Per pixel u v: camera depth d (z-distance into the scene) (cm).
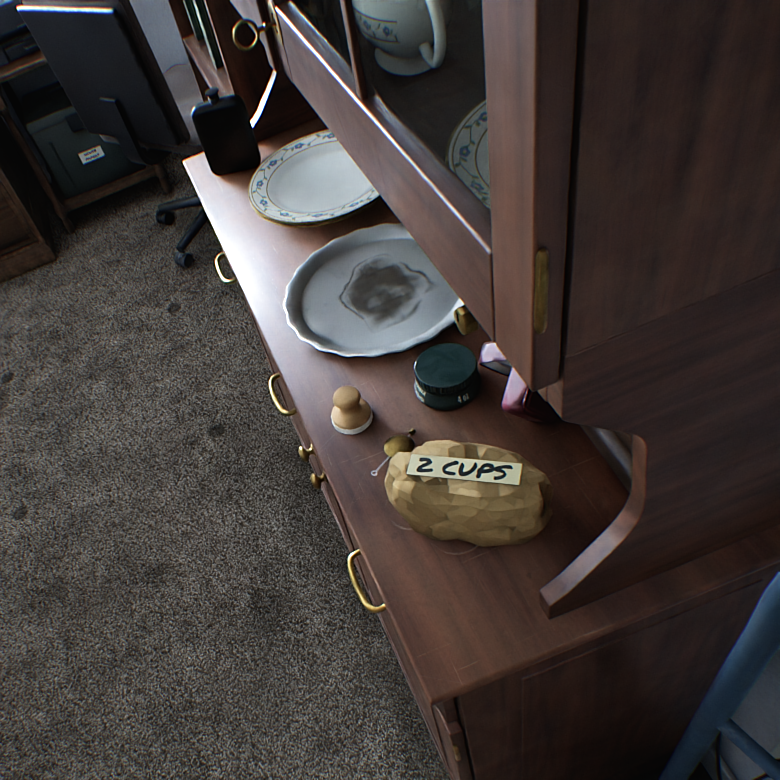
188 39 197.1
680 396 51.0
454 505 73.7
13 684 184.7
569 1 28.7
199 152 226.2
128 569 196.6
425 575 79.0
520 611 74.1
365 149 60.1
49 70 297.2
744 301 45.4
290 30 68.3
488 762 100.1
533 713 88.9
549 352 43.5
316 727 159.8
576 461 82.5
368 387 96.5
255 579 184.9
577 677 84.0
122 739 168.9
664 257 40.5
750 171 37.8
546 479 73.2
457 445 76.8
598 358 45.2
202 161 139.9
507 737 94.1
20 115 296.3
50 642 189.0
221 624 180.0
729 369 50.4
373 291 106.4
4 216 273.9
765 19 31.7
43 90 285.2
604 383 47.2
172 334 248.2
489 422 88.5
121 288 270.9
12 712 179.9
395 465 77.7
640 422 51.8
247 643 175.3
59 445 230.3
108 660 182.5
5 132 300.2
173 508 204.6
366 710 159.3
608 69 31.2
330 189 122.4
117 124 225.2
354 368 99.1
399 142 52.1
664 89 32.7
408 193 53.7
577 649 78.2
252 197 123.7
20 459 230.8
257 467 206.0
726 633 88.9
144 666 178.5
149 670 177.5
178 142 221.0
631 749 118.4
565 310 41.6
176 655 178.7
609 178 35.4
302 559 185.7
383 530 83.4
